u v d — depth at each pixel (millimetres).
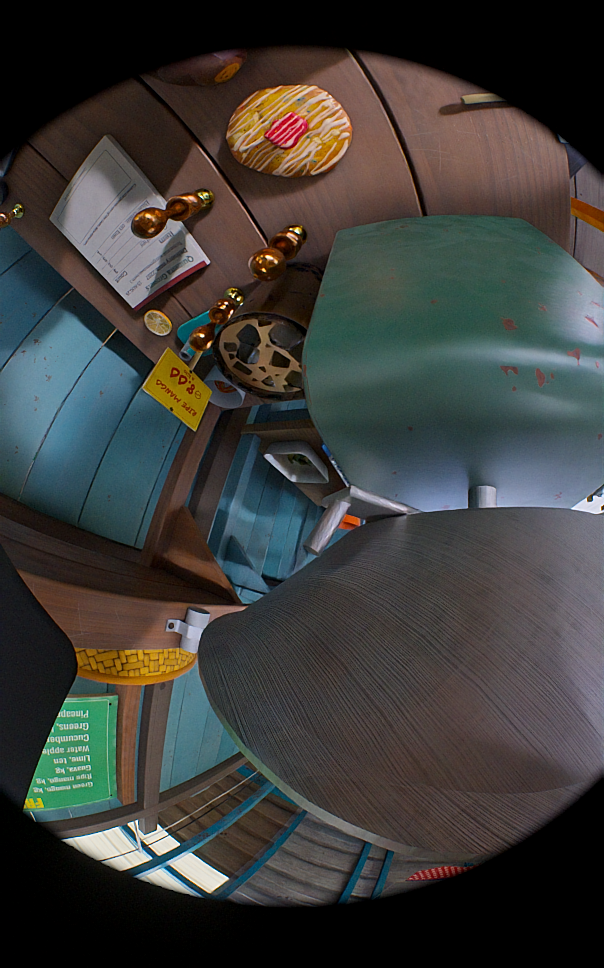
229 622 84
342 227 153
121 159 66
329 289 107
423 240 96
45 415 310
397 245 103
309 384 96
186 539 381
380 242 112
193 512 620
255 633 60
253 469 898
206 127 59
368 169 93
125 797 147
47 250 144
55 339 297
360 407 92
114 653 133
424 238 97
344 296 99
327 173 105
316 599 62
